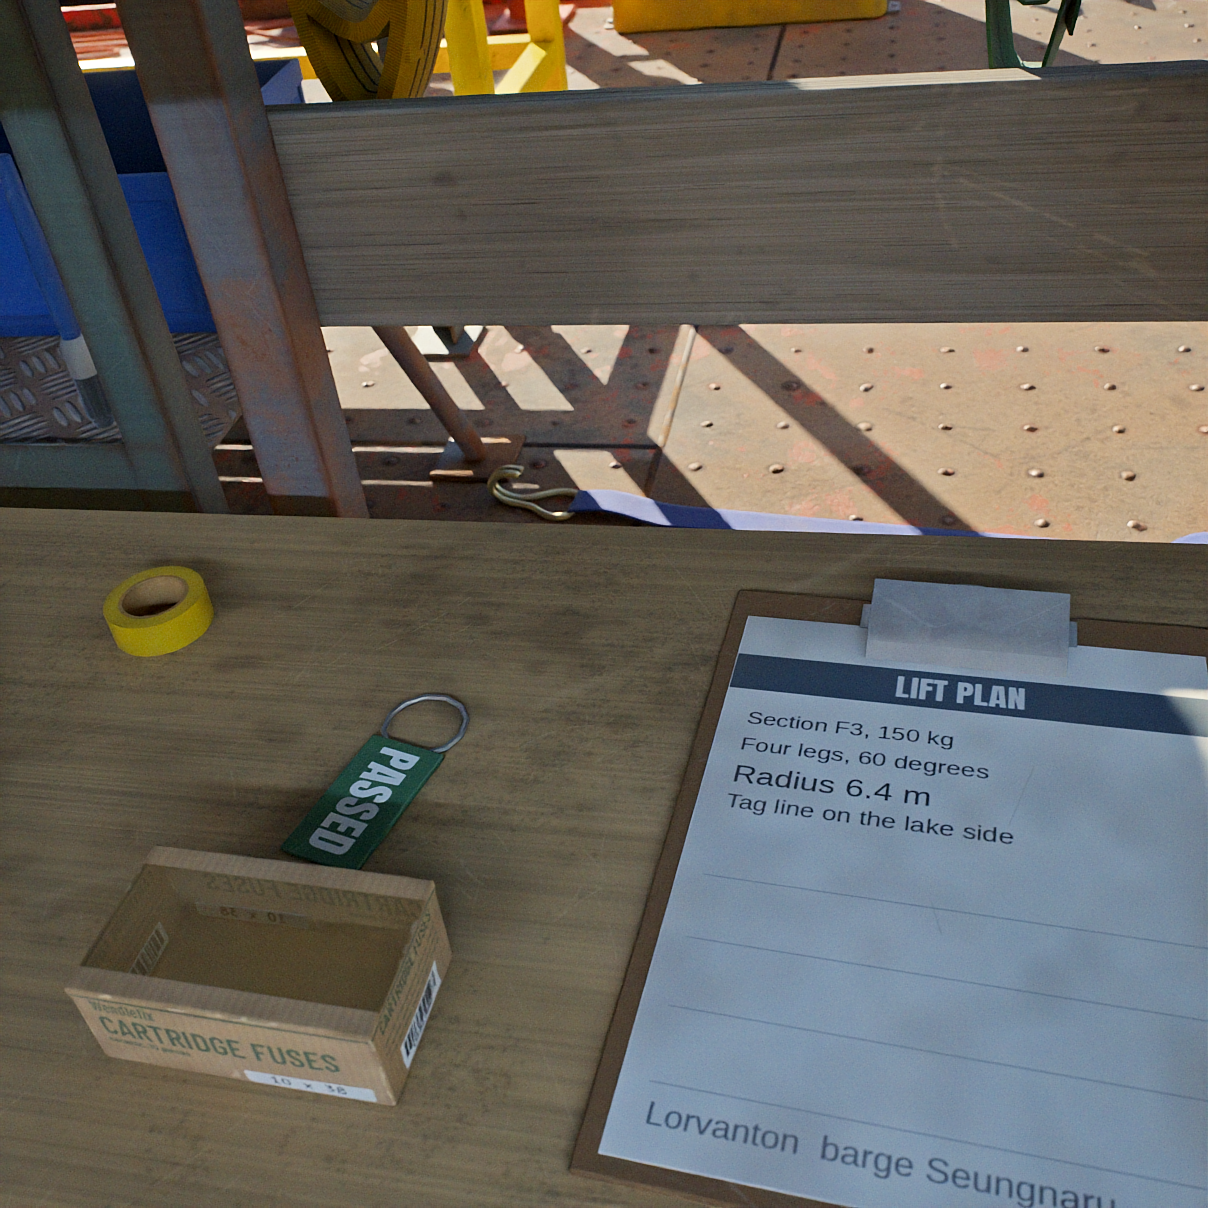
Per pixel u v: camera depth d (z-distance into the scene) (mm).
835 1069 449
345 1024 438
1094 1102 430
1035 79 683
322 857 554
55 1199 449
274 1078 468
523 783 580
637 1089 452
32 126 773
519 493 1239
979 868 509
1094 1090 433
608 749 590
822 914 500
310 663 662
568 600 679
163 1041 469
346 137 780
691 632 648
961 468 1189
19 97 763
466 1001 494
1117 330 1353
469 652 655
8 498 975
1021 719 569
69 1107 477
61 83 767
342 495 911
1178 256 724
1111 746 551
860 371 1347
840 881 512
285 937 470
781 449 1248
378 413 1391
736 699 599
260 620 695
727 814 545
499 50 1705
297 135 786
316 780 596
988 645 597
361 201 805
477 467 1271
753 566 684
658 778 573
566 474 1256
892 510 1151
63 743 635
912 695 588
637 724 601
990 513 1131
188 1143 460
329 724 624
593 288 810
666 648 640
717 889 515
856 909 501
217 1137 461
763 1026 466
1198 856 502
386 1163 446
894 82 703
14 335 1155
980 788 541
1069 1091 434
